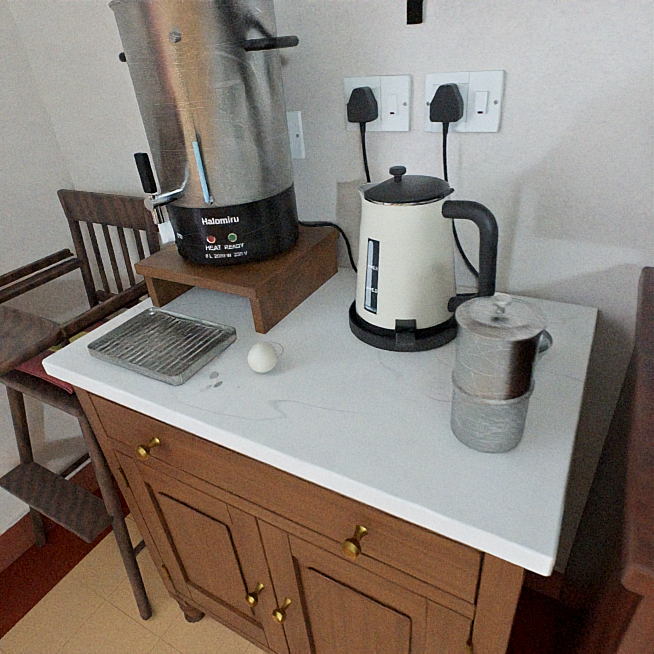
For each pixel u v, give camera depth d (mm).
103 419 804
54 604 1246
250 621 944
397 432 561
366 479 506
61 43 1069
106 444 853
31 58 1141
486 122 711
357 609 694
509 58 665
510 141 716
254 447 569
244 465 643
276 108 711
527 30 639
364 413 593
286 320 805
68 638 1170
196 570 957
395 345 692
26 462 1244
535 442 530
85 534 1048
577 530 997
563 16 614
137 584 1151
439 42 698
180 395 655
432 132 766
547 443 527
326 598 727
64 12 1021
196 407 631
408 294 663
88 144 1193
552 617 1119
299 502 619
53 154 1243
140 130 1081
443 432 555
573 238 740
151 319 846
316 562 678
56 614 1223
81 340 806
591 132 660
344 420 586
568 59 633
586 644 562
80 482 1505
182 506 829
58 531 1438
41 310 1299
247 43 626
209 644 1131
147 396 659
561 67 641
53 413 1391
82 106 1136
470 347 465
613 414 829
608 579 517
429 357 682
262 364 657
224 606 975
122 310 1503
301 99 850
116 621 1195
